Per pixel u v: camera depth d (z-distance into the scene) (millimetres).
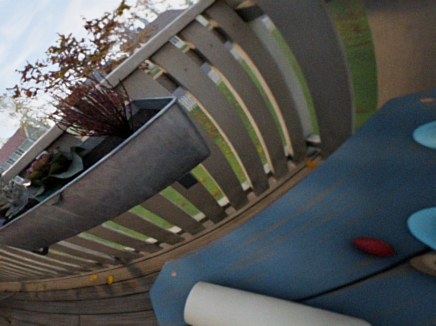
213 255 157
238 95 292
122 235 604
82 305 650
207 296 88
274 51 206
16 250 768
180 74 303
